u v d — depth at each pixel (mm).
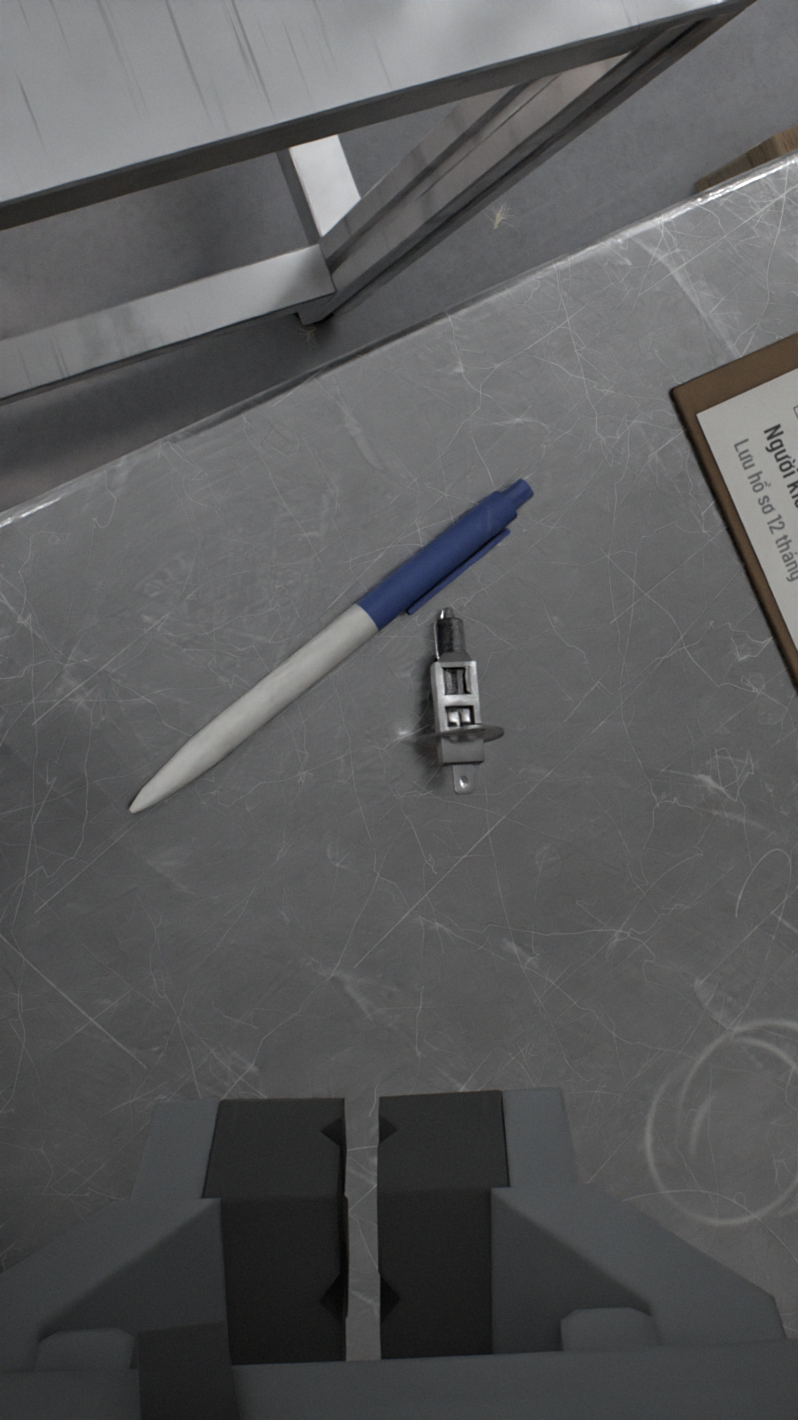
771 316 590
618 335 572
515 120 916
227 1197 134
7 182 645
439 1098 149
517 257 1475
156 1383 98
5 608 505
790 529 584
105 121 658
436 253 1452
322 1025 529
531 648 557
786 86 1567
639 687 568
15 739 504
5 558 506
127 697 515
